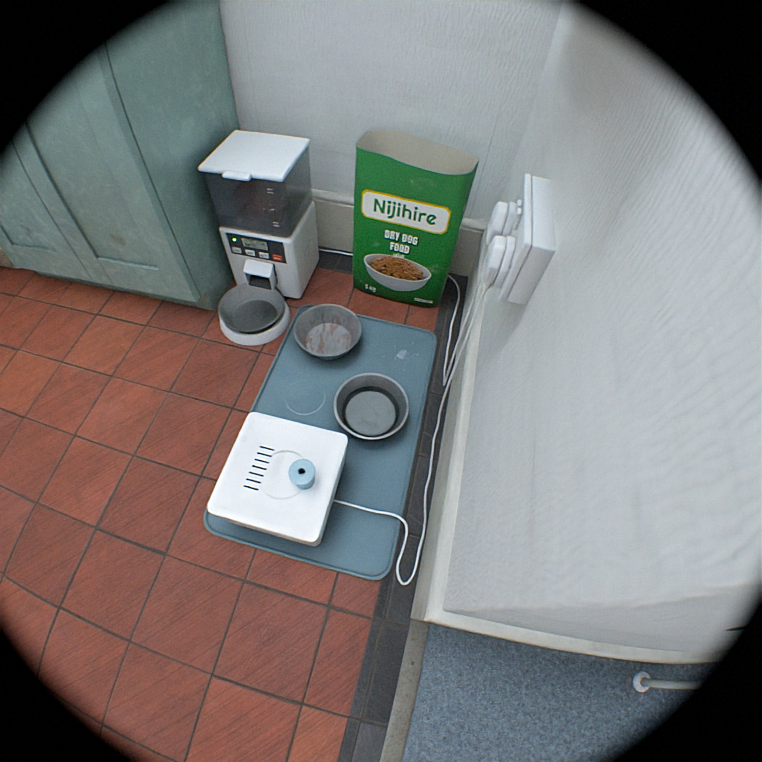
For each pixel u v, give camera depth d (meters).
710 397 0.135
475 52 0.623
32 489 0.698
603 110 0.302
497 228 0.467
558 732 0.541
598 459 0.212
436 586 0.512
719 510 0.118
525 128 0.709
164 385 0.836
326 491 0.616
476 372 0.680
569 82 0.429
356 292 1.005
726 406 0.126
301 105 0.781
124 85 0.490
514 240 0.423
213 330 0.919
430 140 0.734
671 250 0.179
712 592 0.110
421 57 0.653
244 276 0.943
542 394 0.329
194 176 0.730
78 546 0.653
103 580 0.628
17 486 0.697
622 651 0.470
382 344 0.918
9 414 0.776
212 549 0.670
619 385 0.208
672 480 0.147
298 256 0.878
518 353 0.436
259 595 0.637
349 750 0.526
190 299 0.858
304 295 0.991
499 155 0.777
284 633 0.609
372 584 0.656
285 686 0.569
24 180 0.638
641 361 0.190
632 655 0.468
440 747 0.532
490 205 0.880
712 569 0.113
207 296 0.903
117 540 0.666
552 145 0.469
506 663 0.598
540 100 0.603
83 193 0.657
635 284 0.211
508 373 0.460
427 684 0.579
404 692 0.569
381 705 0.562
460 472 0.595
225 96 0.742
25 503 0.682
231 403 0.822
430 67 0.665
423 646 0.606
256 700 0.555
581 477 0.227
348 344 0.910
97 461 0.739
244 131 0.777
